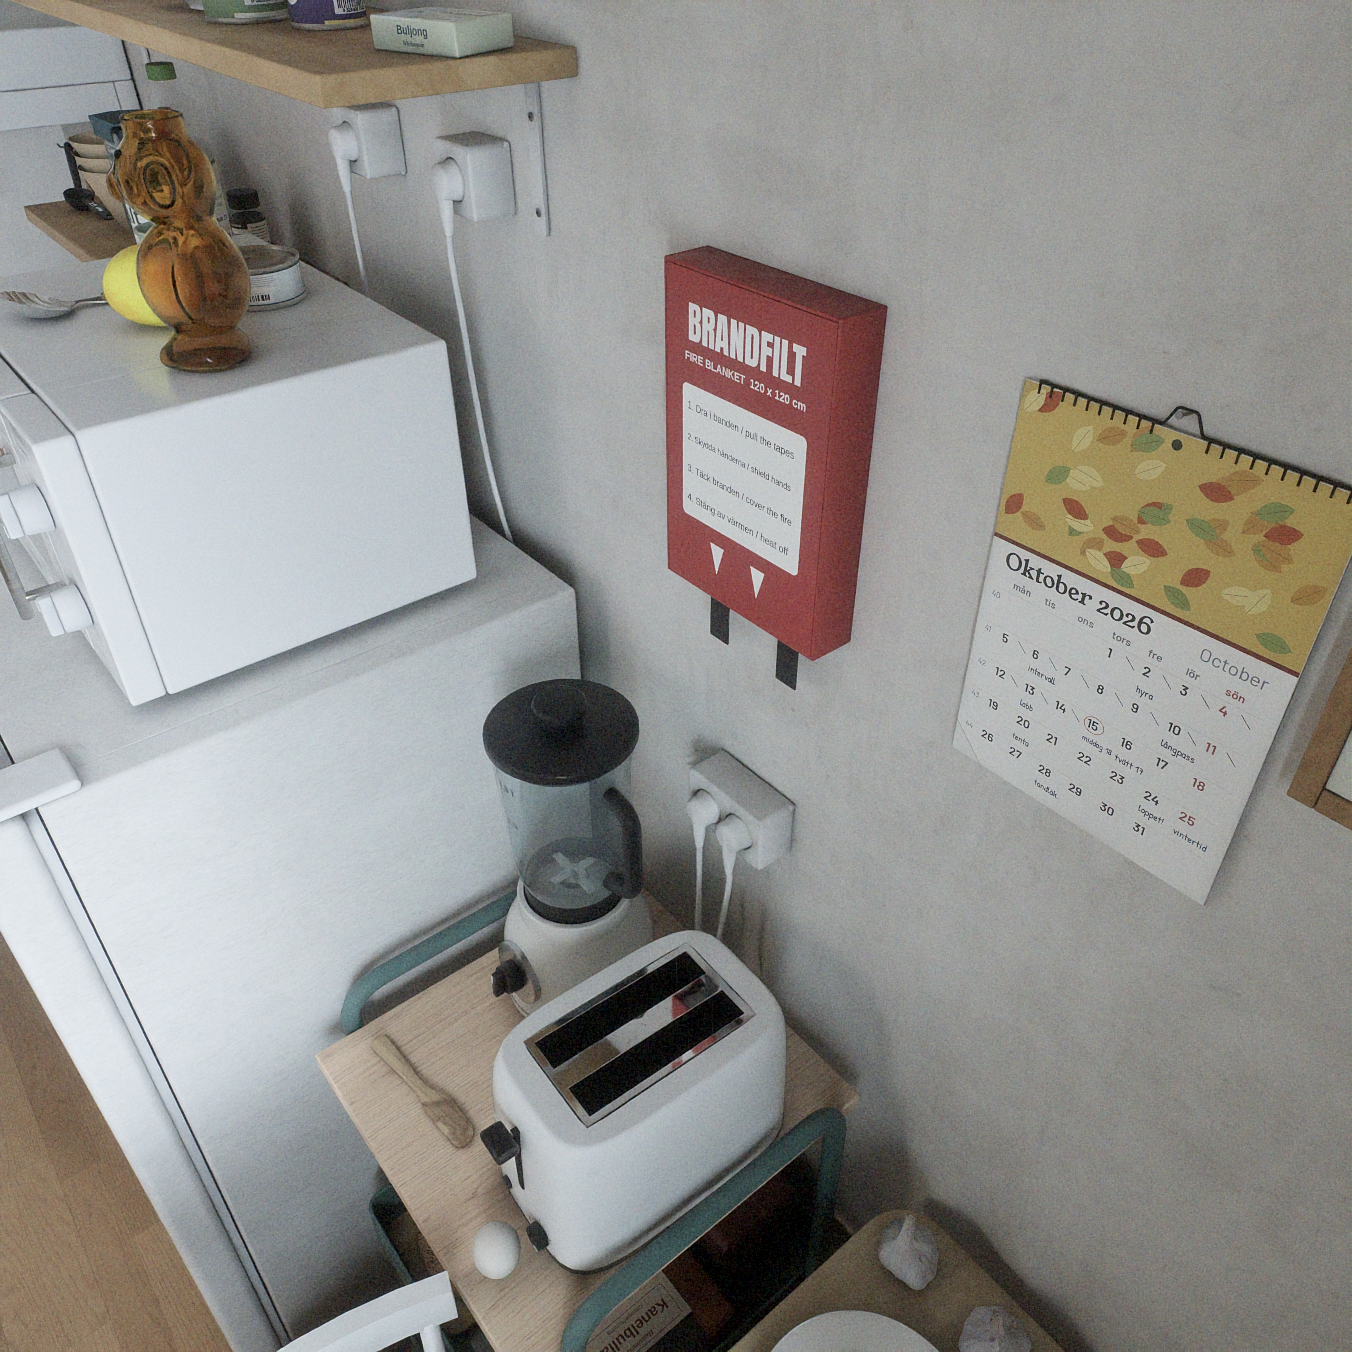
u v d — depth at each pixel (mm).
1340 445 560
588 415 1106
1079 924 837
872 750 953
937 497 784
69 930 981
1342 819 618
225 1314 1377
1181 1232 881
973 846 898
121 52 1753
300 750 1047
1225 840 695
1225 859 711
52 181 2288
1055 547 712
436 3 1039
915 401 766
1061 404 670
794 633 902
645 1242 1008
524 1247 1022
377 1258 1535
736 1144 1028
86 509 885
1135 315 618
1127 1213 925
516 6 946
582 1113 920
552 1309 979
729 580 945
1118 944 813
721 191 837
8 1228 1861
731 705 1104
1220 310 581
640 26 838
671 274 850
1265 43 519
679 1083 943
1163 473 635
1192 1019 785
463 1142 1098
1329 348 547
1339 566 577
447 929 1251
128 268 990
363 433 1006
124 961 1032
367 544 1063
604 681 1304
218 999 1128
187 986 1094
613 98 893
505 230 1095
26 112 1712
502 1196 1060
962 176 670
